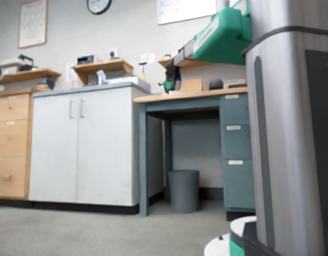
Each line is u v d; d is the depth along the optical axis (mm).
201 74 2083
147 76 2246
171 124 2117
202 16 2136
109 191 1541
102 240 1115
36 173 1743
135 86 1627
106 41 2437
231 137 1341
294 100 587
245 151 1309
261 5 707
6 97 1925
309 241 545
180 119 2026
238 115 1342
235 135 1335
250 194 1276
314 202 556
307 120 581
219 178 1936
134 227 1289
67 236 1179
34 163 1759
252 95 704
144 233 1193
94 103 1654
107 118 1608
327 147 584
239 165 1311
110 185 1544
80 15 2583
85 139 1644
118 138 1564
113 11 2452
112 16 2449
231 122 1350
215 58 962
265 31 688
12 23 2900
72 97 1719
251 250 675
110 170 1556
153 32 2279
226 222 1335
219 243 932
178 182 1564
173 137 2098
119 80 1795
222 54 923
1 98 1942
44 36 2688
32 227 1334
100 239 1128
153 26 2286
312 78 599
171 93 1629
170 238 1118
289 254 563
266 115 642
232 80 1991
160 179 1991
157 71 2219
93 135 1627
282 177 587
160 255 942
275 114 611
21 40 2802
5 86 2816
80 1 2605
